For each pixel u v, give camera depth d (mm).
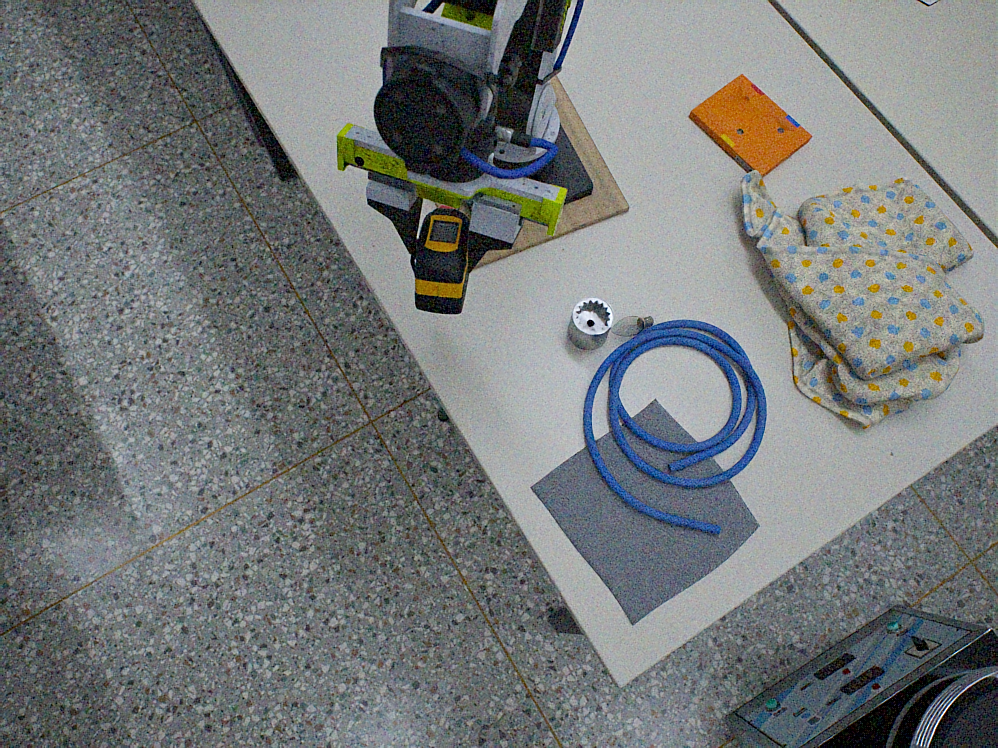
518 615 1468
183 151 1803
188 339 1645
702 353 819
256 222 1744
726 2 982
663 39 960
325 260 1715
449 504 1537
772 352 821
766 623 1472
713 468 776
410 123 471
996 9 986
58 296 1673
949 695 998
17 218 1736
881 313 759
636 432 780
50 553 1491
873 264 786
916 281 773
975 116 929
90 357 1628
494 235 598
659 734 1403
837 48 960
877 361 747
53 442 1565
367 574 1489
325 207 871
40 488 1533
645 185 888
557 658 1444
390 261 849
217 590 1474
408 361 1638
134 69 1880
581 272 849
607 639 721
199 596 1469
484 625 1461
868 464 782
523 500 763
